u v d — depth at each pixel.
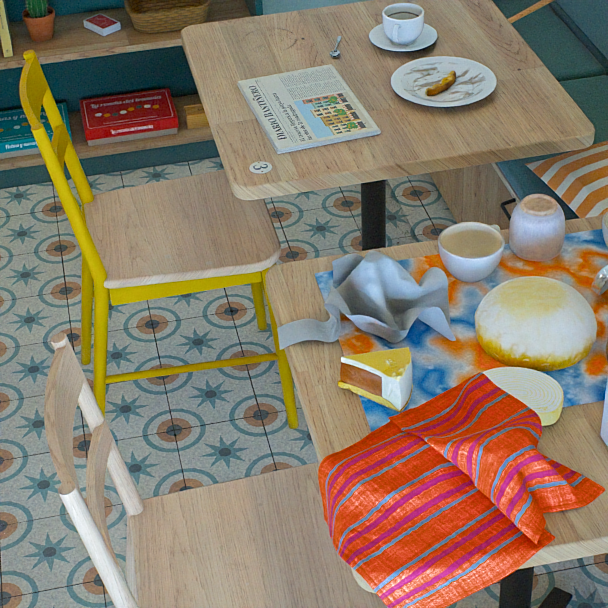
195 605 2.018
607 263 2.167
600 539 1.703
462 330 2.046
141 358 3.225
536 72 2.705
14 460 2.960
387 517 1.739
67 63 3.942
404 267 2.183
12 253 3.606
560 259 2.182
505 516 1.738
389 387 1.889
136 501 2.162
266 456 2.934
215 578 2.058
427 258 2.201
